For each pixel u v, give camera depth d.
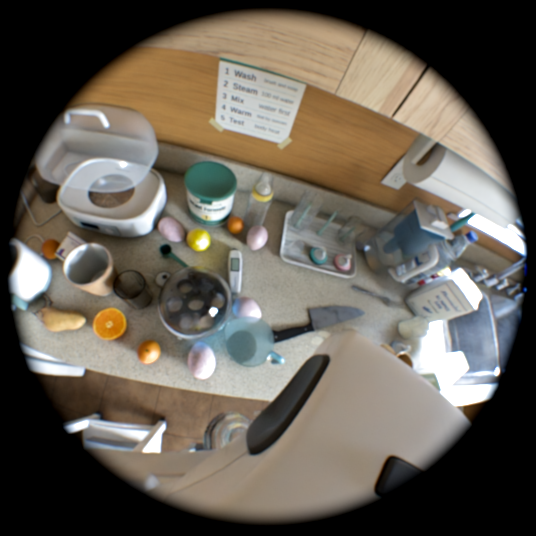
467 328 0.946
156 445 0.932
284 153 0.643
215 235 0.669
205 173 0.591
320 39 0.174
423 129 0.233
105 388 1.130
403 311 0.728
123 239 0.591
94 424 0.883
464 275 0.602
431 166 0.355
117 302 0.522
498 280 0.877
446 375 0.554
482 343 0.856
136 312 0.525
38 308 0.461
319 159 0.646
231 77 0.468
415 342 0.690
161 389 1.208
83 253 0.465
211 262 0.629
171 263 0.599
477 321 0.907
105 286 0.471
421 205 0.593
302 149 0.624
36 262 0.439
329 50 0.182
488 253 0.878
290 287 0.659
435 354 0.690
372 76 0.196
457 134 0.227
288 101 0.506
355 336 0.060
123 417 1.095
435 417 0.050
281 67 0.202
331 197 0.746
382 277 0.766
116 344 0.484
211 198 0.559
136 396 1.158
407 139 0.546
